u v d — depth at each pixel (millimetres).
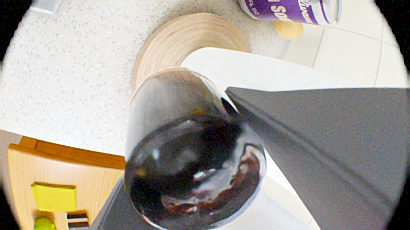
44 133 134
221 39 188
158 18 160
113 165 350
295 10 143
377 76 164
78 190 303
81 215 318
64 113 142
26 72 103
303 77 91
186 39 167
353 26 192
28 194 229
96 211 346
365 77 180
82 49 131
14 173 201
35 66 107
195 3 173
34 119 123
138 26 153
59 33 111
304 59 260
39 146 283
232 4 197
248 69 116
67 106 142
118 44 150
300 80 90
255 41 244
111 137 182
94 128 167
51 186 260
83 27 123
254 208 284
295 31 222
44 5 81
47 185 253
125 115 183
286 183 96
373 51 168
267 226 258
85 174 303
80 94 146
